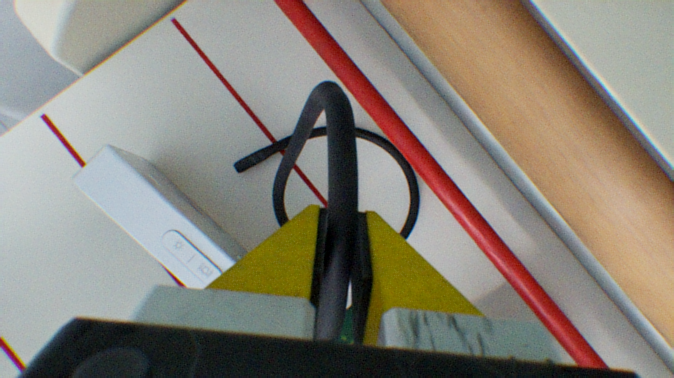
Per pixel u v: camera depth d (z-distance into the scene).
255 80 0.352
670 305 0.272
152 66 0.347
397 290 0.079
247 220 0.343
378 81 0.360
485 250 0.310
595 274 0.364
